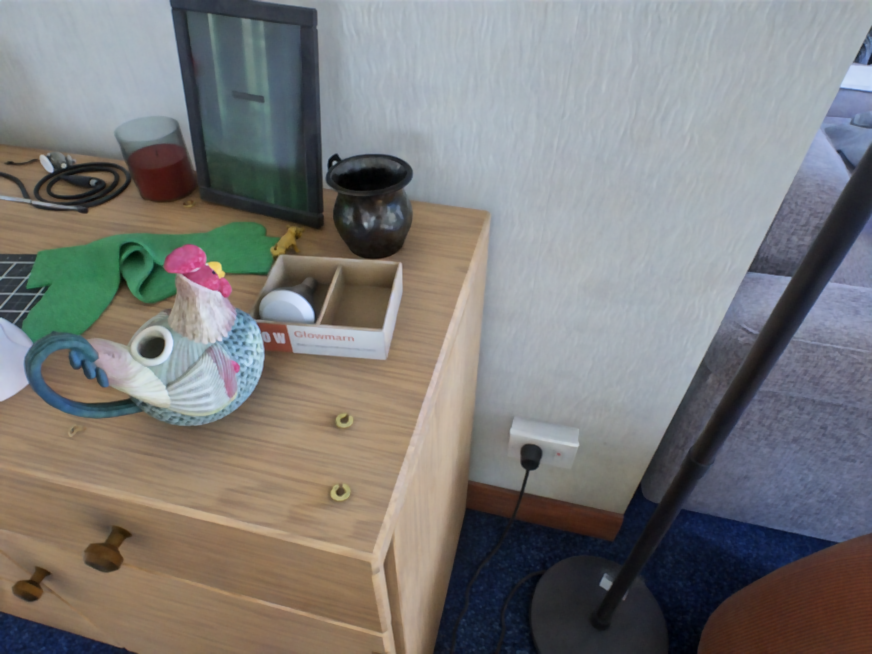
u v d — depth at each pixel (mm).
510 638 1008
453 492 827
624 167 611
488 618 1032
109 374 348
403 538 448
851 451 894
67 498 463
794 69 509
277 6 519
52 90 723
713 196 609
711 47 513
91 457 411
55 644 993
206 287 381
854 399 807
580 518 1111
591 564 1087
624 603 1029
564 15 524
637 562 802
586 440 958
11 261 579
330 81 624
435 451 548
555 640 985
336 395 456
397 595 489
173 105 694
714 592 1070
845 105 1702
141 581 591
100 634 875
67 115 745
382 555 375
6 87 737
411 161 669
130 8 621
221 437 425
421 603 662
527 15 531
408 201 574
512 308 791
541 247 709
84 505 465
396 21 563
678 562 1112
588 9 516
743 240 636
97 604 725
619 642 979
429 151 654
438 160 659
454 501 873
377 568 372
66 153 761
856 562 659
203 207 664
